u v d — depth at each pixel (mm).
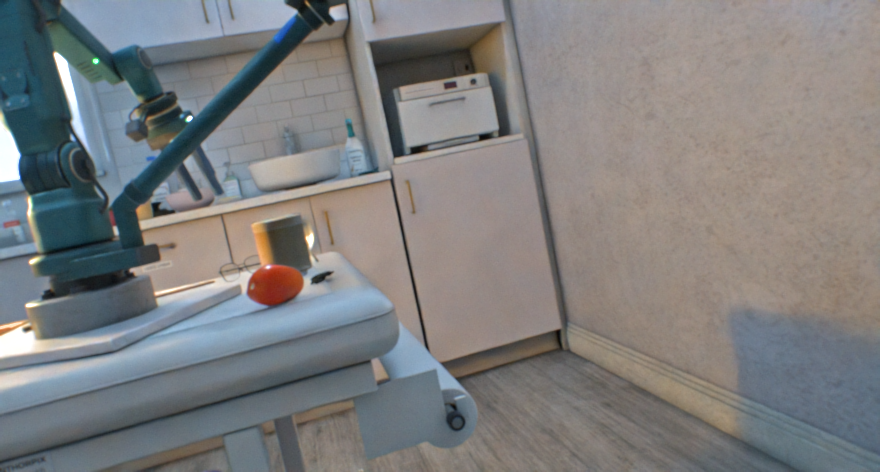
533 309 2470
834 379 1259
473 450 1819
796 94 1192
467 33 2438
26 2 736
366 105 2522
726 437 1600
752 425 1514
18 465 615
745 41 1285
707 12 1372
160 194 2400
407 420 737
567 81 2069
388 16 2246
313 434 2195
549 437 1802
